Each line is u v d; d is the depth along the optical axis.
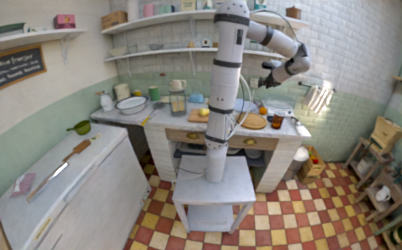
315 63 0.960
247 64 1.116
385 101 0.839
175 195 0.567
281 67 0.475
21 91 0.370
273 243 0.789
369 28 0.563
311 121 1.270
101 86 1.136
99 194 0.590
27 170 0.379
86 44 0.833
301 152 1.207
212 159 0.547
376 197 0.608
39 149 0.526
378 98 0.869
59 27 0.467
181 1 0.803
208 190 0.597
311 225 0.844
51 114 0.630
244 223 0.992
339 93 1.024
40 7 0.307
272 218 0.998
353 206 0.839
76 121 0.879
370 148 0.906
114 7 0.940
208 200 0.550
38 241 0.164
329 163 1.503
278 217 0.996
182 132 0.976
